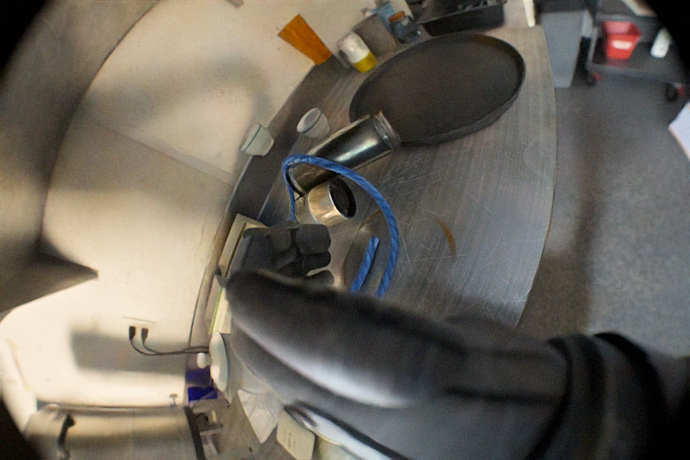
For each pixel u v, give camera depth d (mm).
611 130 421
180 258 419
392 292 223
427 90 273
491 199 177
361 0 466
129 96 212
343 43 345
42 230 132
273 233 76
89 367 215
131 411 186
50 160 116
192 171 387
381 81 368
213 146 404
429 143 240
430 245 211
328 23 446
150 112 263
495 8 196
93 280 243
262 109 454
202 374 490
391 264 225
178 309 435
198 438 225
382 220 264
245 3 271
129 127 239
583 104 539
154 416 211
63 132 125
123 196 276
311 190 281
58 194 153
